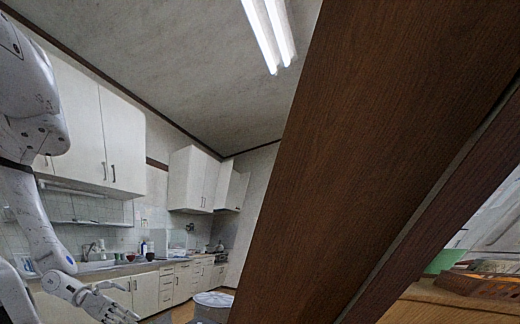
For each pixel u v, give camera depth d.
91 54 1.212
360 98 0.467
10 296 0.301
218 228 3.245
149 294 1.991
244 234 2.975
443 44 0.376
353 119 0.486
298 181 0.607
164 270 1.998
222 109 1.732
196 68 1.314
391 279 0.508
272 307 0.824
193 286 2.712
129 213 1.989
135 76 1.377
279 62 1.229
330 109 0.506
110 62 1.267
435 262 0.710
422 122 0.422
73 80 1.029
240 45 1.158
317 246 0.635
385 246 0.529
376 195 0.506
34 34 1.065
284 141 0.595
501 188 1.379
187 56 1.227
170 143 2.010
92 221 1.580
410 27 0.392
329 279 0.646
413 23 0.388
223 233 3.215
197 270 2.603
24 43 0.208
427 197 0.477
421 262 0.462
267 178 2.491
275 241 0.719
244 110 1.747
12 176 0.413
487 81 0.360
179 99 1.606
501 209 1.269
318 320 0.716
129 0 0.938
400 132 0.446
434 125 0.413
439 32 0.374
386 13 0.404
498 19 0.335
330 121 0.514
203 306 1.541
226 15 1.002
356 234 0.560
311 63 0.500
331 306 0.671
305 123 0.548
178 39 1.122
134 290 1.795
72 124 1.102
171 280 2.191
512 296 0.465
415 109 0.422
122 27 1.058
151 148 1.874
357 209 0.540
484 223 1.354
